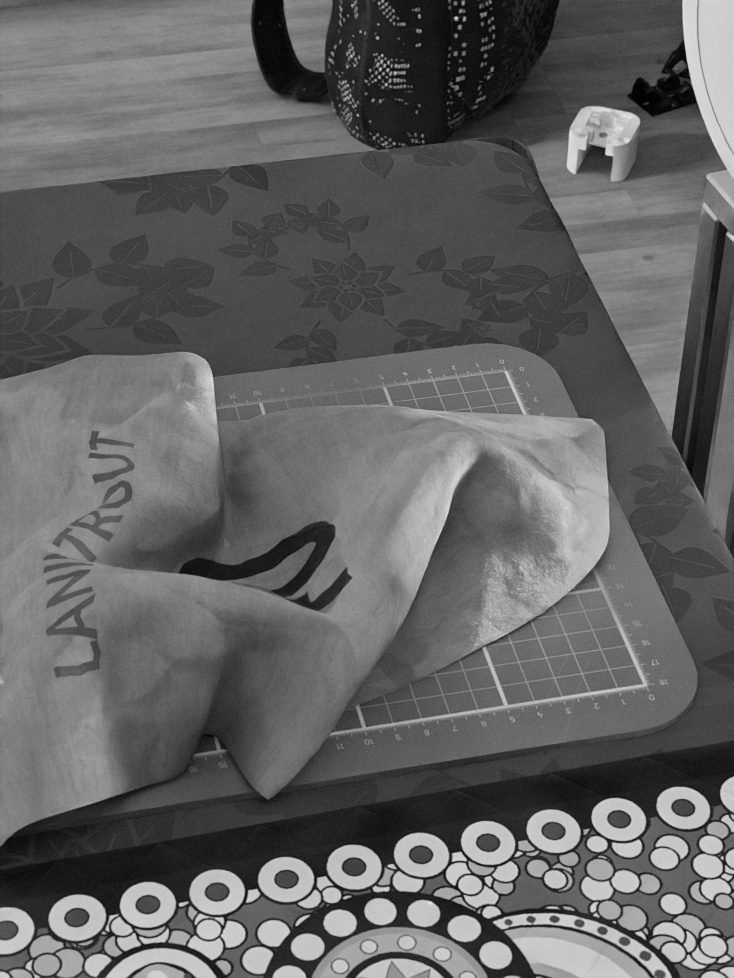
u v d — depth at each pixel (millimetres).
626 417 972
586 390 985
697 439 1209
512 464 884
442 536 892
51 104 2527
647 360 2222
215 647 799
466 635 868
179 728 807
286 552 888
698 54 881
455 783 824
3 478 903
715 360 1170
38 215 1070
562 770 823
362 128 2456
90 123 2501
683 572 905
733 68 868
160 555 867
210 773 821
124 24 2650
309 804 815
